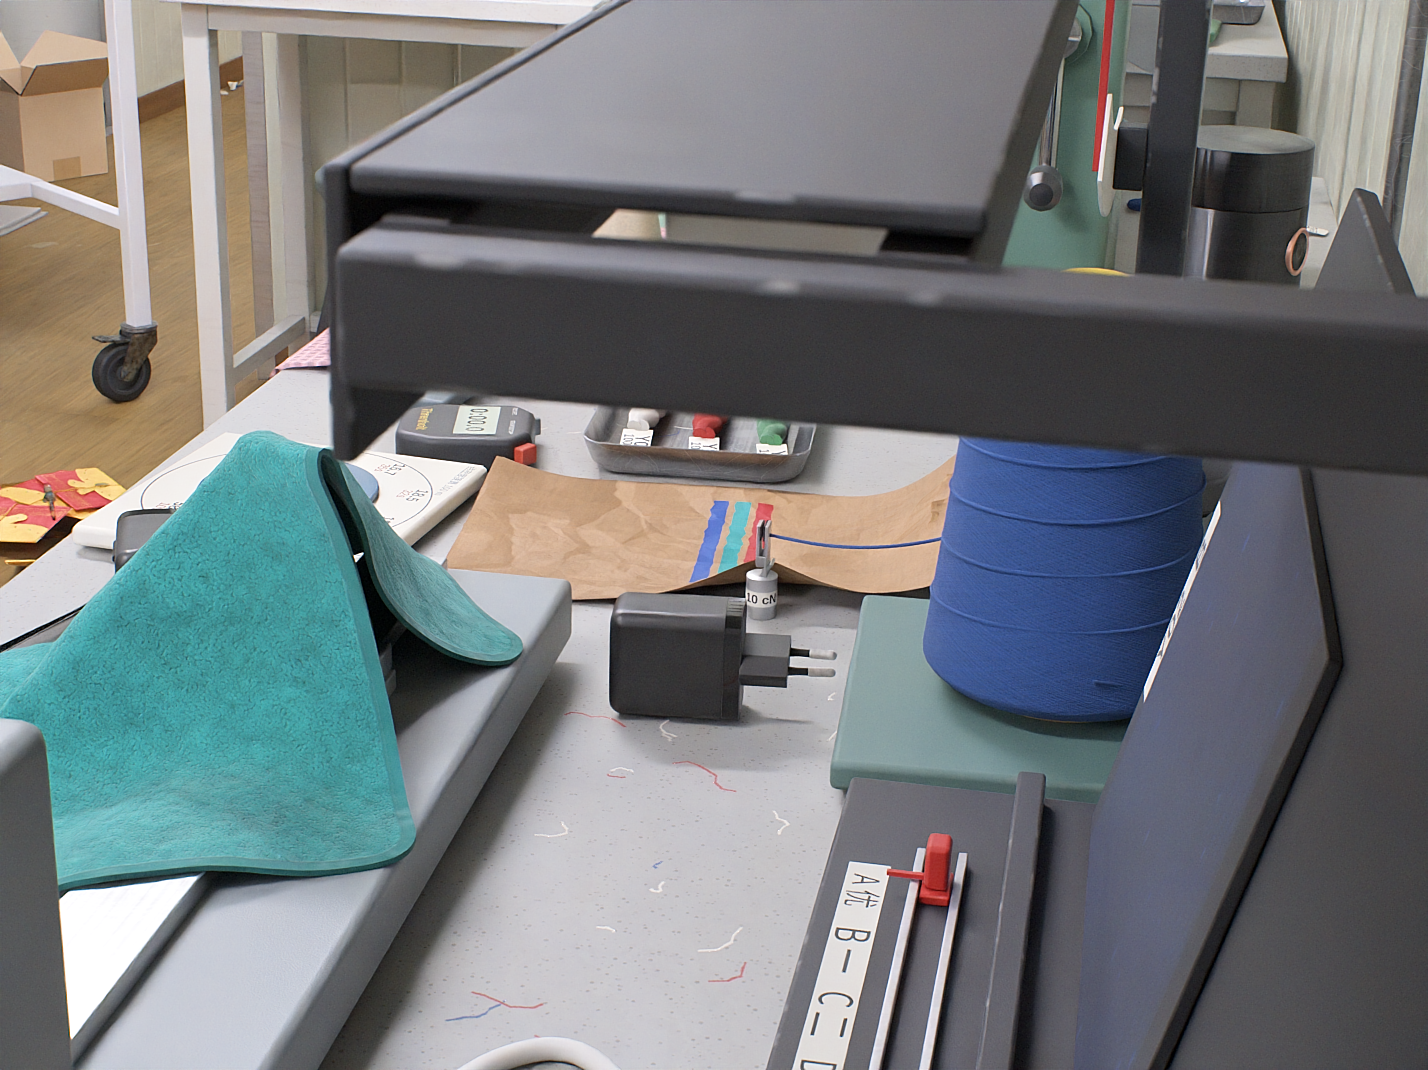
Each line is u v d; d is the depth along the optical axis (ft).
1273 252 3.943
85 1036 2.053
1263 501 2.164
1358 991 1.316
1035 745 2.847
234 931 2.256
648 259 0.705
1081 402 0.680
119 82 12.072
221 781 2.476
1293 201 3.929
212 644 2.538
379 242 0.716
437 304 0.708
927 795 2.669
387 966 2.423
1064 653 2.807
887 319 0.682
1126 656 2.814
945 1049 2.178
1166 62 3.459
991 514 2.814
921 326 0.681
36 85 17.376
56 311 14.352
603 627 3.288
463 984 2.394
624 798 2.796
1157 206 3.536
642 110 0.850
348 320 0.715
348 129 12.510
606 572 3.470
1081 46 4.421
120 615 2.519
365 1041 2.290
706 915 2.540
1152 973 1.906
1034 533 2.781
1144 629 2.810
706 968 2.437
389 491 3.671
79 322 14.134
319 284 12.859
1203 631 2.260
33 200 17.196
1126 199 6.079
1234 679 1.993
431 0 10.524
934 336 0.681
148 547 2.533
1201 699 2.132
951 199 0.722
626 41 1.004
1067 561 2.777
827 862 2.517
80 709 2.506
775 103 0.872
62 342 13.718
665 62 0.954
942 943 2.360
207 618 2.536
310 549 2.522
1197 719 2.117
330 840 2.414
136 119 12.199
